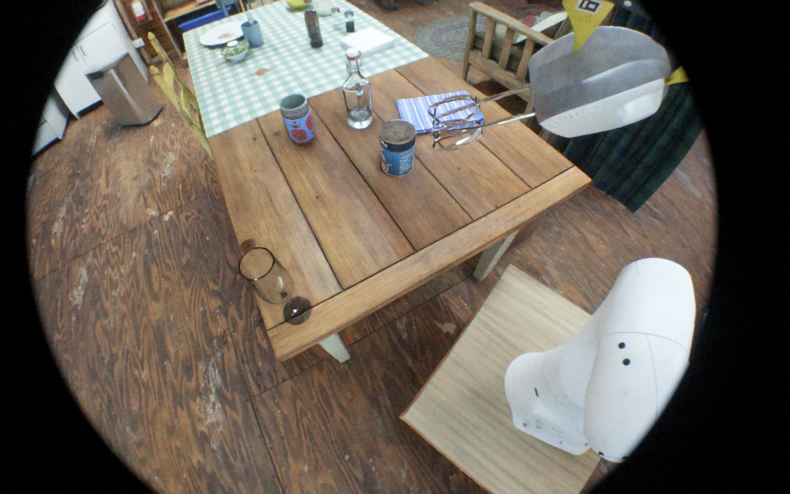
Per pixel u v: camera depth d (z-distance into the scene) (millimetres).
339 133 895
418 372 1190
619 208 1554
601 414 264
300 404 1148
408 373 1190
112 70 1888
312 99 1004
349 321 586
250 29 1196
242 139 913
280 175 814
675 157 1111
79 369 1233
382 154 751
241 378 1213
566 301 674
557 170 760
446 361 625
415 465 1007
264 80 1099
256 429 1101
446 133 864
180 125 2249
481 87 2241
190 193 1827
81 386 1184
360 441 1064
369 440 1064
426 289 1384
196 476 1000
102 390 1182
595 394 284
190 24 2566
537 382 476
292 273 647
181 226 1686
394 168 759
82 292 1477
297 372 1218
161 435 1085
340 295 612
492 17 1685
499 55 1865
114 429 1084
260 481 995
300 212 738
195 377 1220
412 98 950
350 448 1052
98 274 1537
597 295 1300
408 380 1176
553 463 497
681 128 1028
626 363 273
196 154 2032
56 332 1341
